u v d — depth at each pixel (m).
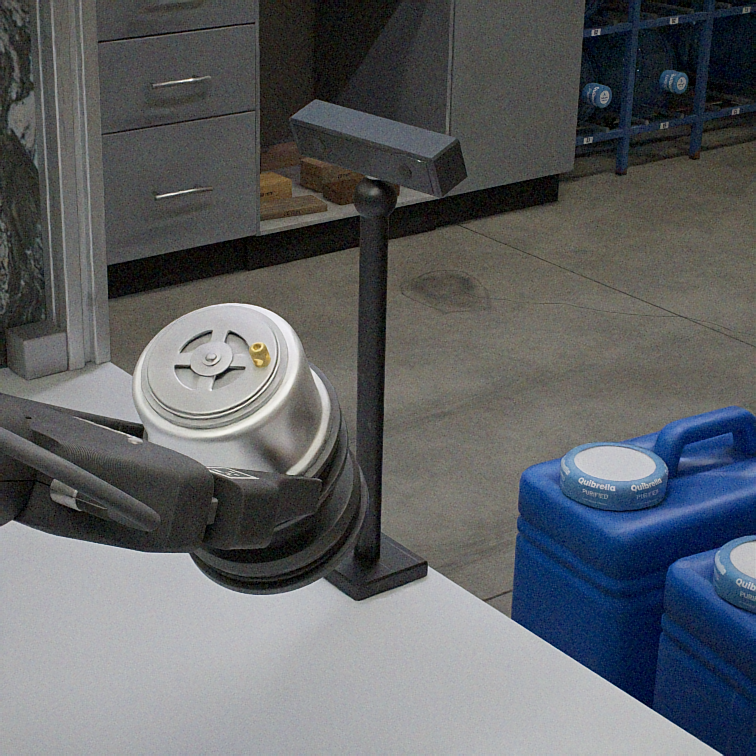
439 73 4.392
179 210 4.003
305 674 1.049
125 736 0.986
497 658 1.071
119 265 4.022
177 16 3.831
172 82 3.829
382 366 1.103
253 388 0.714
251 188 4.107
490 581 2.863
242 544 0.652
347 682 1.042
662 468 1.830
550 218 4.683
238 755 0.972
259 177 4.116
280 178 4.405
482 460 3.286
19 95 1.400
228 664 1.057
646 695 1.856
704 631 1.659
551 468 1.890
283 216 4.267
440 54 4.372
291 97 4.818
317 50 4.799
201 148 3.984
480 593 2.826
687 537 1.799
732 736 1.649
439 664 1.063
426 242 4.472
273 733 0.992
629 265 4.342
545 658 1.072
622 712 1.020
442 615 1.117
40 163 1.426
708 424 1.880
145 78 3.833
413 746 0.983
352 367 3.691
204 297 4.061
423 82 4.453
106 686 1.032
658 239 4.539
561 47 4.569
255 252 4.232
